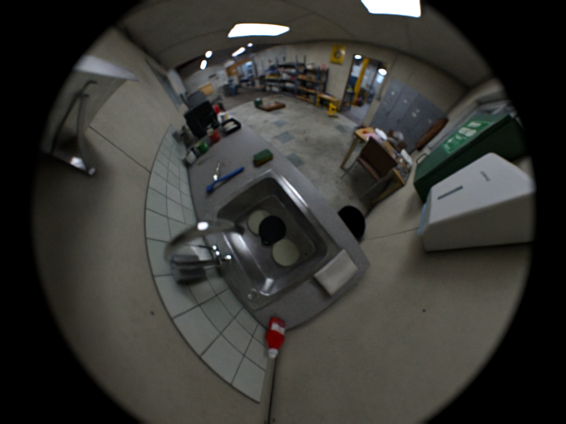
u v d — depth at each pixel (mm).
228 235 517
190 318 125
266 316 355
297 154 1735
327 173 1607
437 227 103
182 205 413
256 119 2218
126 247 67
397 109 726
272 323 301
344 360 81
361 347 93
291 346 232
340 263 400
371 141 752
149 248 137
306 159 1697
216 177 570
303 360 138
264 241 625
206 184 565
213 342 112
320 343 192
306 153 1740
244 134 688
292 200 514
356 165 1581
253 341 210
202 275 274
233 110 2658
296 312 360
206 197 538
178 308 118
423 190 272
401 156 823
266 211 656
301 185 533
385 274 297
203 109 507
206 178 579
